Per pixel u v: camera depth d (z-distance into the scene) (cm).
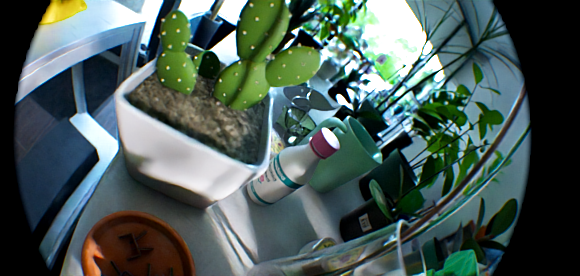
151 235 14.8
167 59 11.8
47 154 31.5
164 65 12.1
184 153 12.1
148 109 11.4
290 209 30.3
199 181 15.0
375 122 60.7
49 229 24.6
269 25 11.8
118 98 9.2
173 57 11.7
